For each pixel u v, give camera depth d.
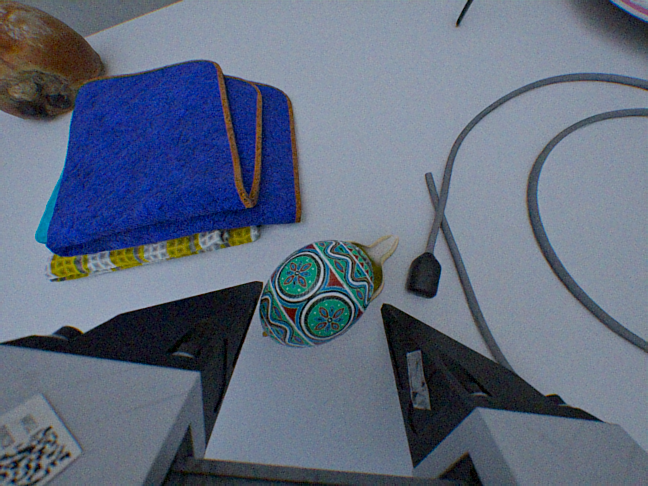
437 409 0.065
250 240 0.140
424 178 0.147
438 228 0.125
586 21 0.179
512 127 0.153
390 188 0.147
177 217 0.117
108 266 0.138
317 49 0.201
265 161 0.147
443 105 0.165
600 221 0.126
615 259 0.119
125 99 0.152
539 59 0.171
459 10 0.199
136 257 0.136
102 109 0.149
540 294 0.117
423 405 0.071
